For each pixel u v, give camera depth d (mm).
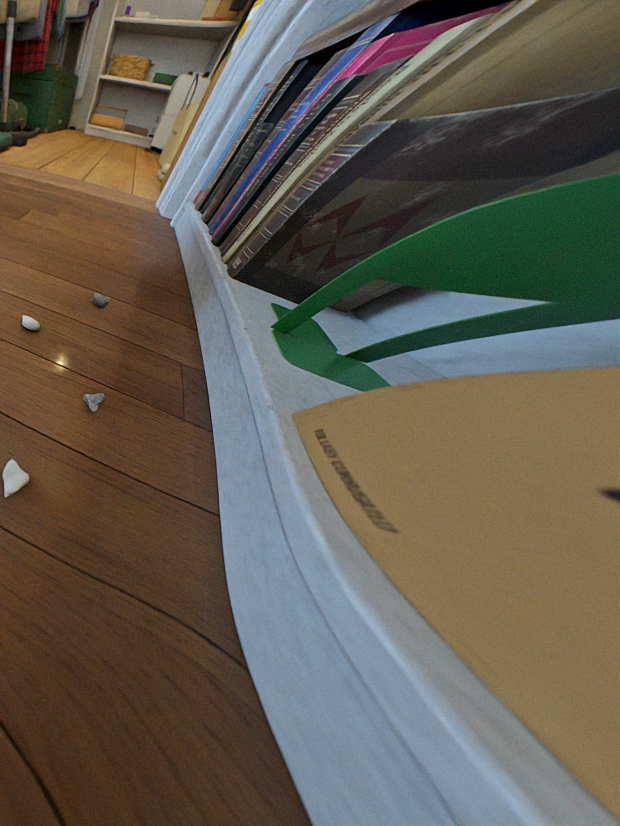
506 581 83
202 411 230
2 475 181
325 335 220
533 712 80
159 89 1651
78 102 2098
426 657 84
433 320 208
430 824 83
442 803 82
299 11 331
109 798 90
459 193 167
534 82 154
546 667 79
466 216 128
